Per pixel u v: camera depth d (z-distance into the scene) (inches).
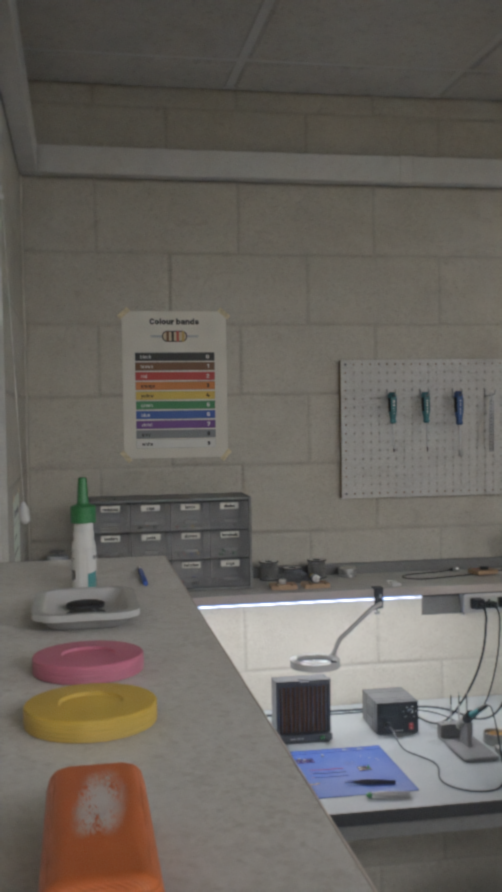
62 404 107.61
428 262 114.46
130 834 10.60
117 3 86.14
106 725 16.35
